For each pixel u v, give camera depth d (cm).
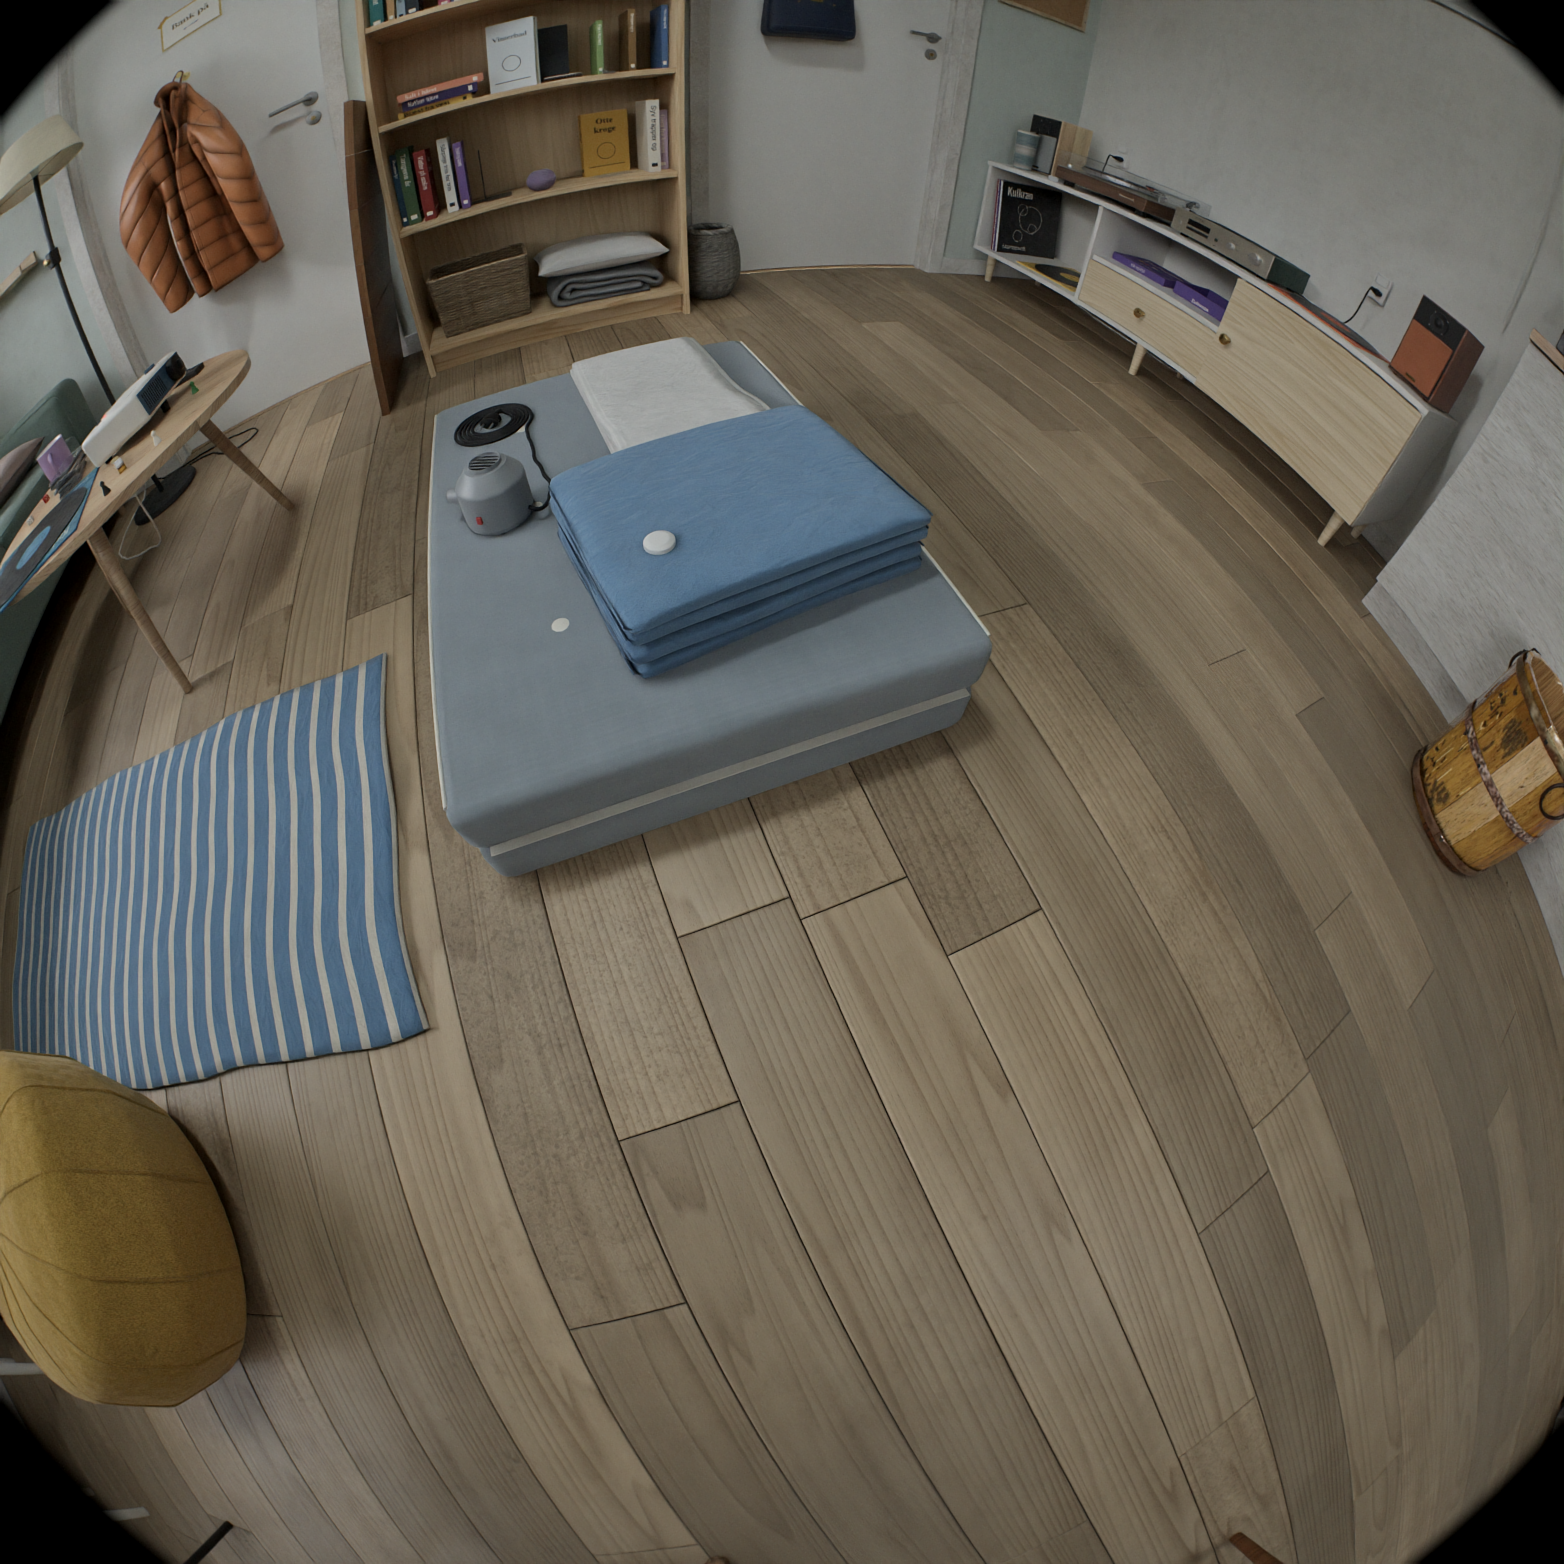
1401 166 50.0
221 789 73.2
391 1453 30.2
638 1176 55.4
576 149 116.8
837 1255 52.0
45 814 66.2
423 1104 56.6
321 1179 49.4
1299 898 73.3
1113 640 95.9
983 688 88.9
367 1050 58.9
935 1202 55.0
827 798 78.9
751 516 64.5
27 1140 18.0
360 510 107.8
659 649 61.7
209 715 80.6
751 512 64.8
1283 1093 58.9
